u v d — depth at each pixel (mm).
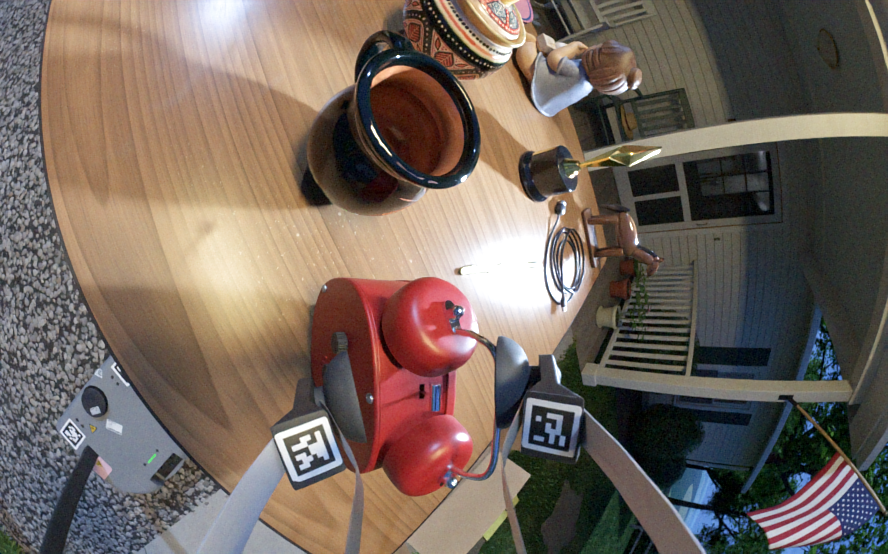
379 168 157
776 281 2276
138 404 419
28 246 267
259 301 182
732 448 3427
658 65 2239
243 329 173
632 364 2207
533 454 87
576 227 531
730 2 1297
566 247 495
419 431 129
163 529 448
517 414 90
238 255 173
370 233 244
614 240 3072
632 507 51
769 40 1232
